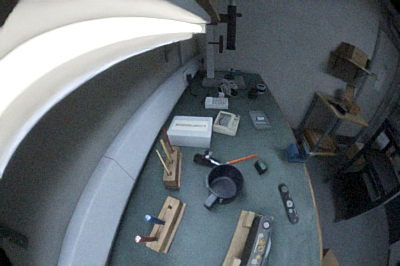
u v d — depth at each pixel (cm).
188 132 43.7
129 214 29.1
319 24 52.9
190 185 36.3
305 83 98.8
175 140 45.2
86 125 18.4
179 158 41.1
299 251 19.2
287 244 21.5
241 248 22.3
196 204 32.2
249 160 41.6
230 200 28.1
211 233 26.5
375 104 71.9
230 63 104.0
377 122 85.9
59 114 12.1
